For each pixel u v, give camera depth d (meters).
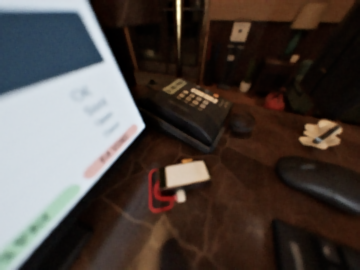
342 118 1.451
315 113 1.520
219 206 0.156
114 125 0.134
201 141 0.206
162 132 0.244
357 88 0.432
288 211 0.152
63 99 0.090
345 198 0.137
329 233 0.137
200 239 0.133
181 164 0.172
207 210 0.153
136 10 0.211
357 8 0.490
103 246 0.129
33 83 0.075
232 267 0.119
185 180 0.155
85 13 0.093
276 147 0.225
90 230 0.133
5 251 0.077
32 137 0.079
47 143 0.086
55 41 0.080
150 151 0.218
